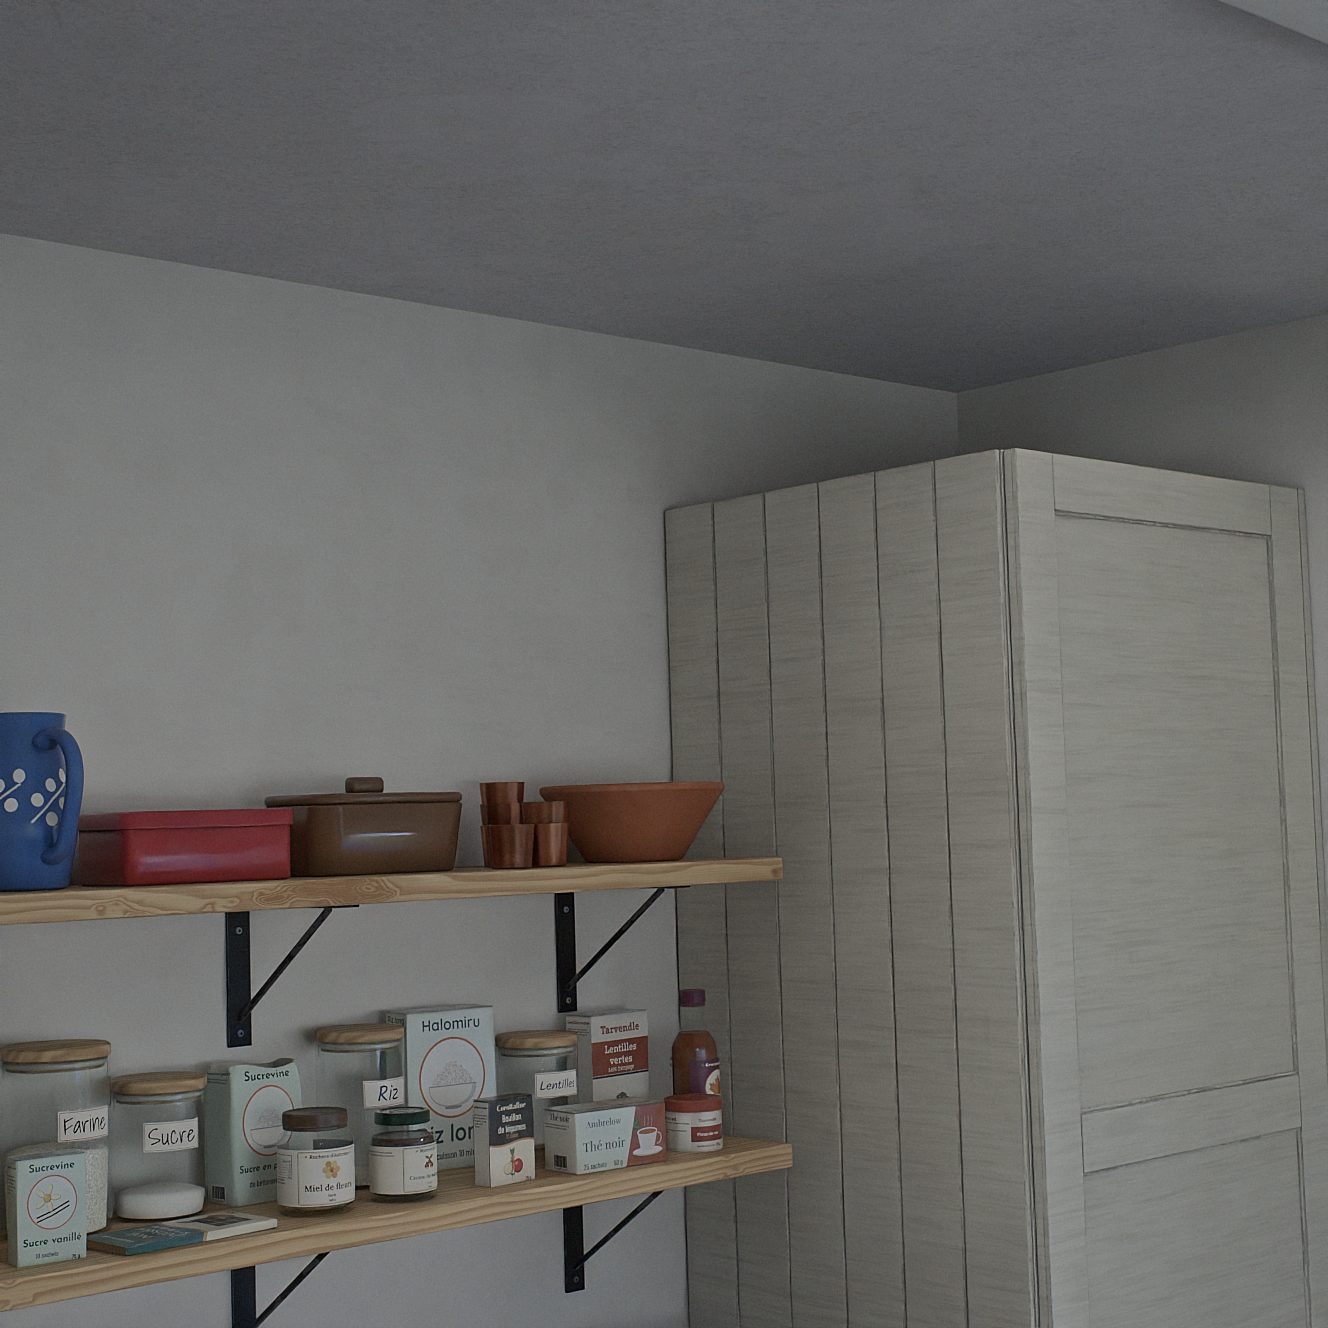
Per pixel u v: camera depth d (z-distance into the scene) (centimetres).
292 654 254.9
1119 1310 254.5
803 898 274.4
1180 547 274.3
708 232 242.5
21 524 233.3
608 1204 280.8
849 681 269.5
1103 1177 254.3
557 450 284.4
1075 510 259.3
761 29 180.4
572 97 195.9
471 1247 265.8
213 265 250.2
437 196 225.5
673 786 260.7
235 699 249.3
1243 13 180.1
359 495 262.9
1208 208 238.9
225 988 245.7
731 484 305.4
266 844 228.7
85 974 234.4
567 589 283.8
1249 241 253.4
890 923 263.7
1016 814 250.9
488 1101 242.5
